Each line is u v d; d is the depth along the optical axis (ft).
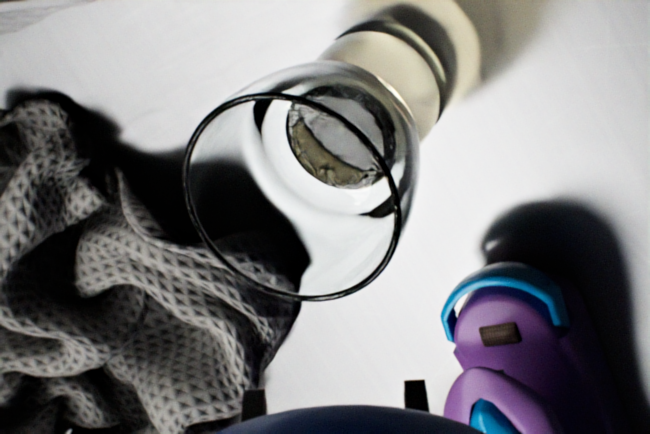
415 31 1.298
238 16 1.360
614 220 1.321
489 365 1.351
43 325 1.468
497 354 1.336
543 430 1.242
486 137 1.327
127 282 1.461
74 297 1.522
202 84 1.415
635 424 1.430
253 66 1.382
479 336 1.326
